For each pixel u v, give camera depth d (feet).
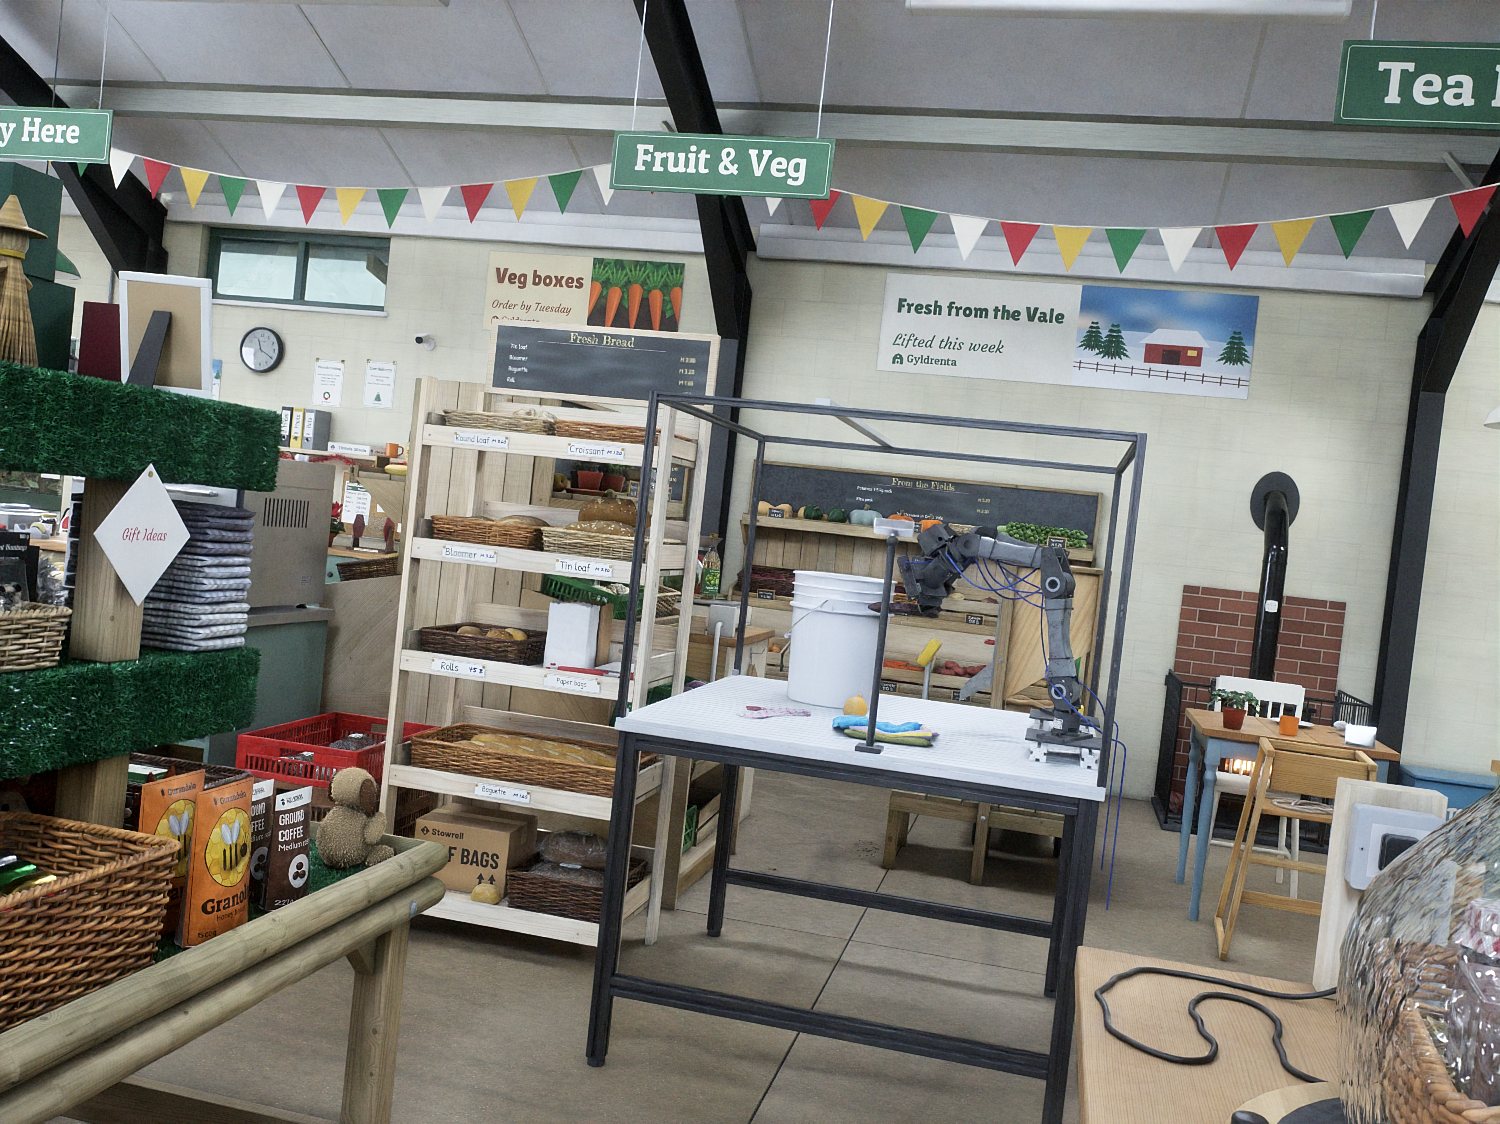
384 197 23.712
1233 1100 3.640
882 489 25.939
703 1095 10.160
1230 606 24.522
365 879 7.591
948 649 24.581
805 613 12.349
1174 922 16.580
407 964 12.265
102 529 6.159
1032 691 23.227
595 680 12.298
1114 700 9.509
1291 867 16.225
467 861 13.107
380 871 7.769
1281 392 24.336
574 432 12.547
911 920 15.434
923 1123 10.084
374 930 7.681
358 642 15.673
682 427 13.588
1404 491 23.838
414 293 28.228
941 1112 10.314
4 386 5.529
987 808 17.304
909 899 13.654
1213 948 15.618
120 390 6.224
